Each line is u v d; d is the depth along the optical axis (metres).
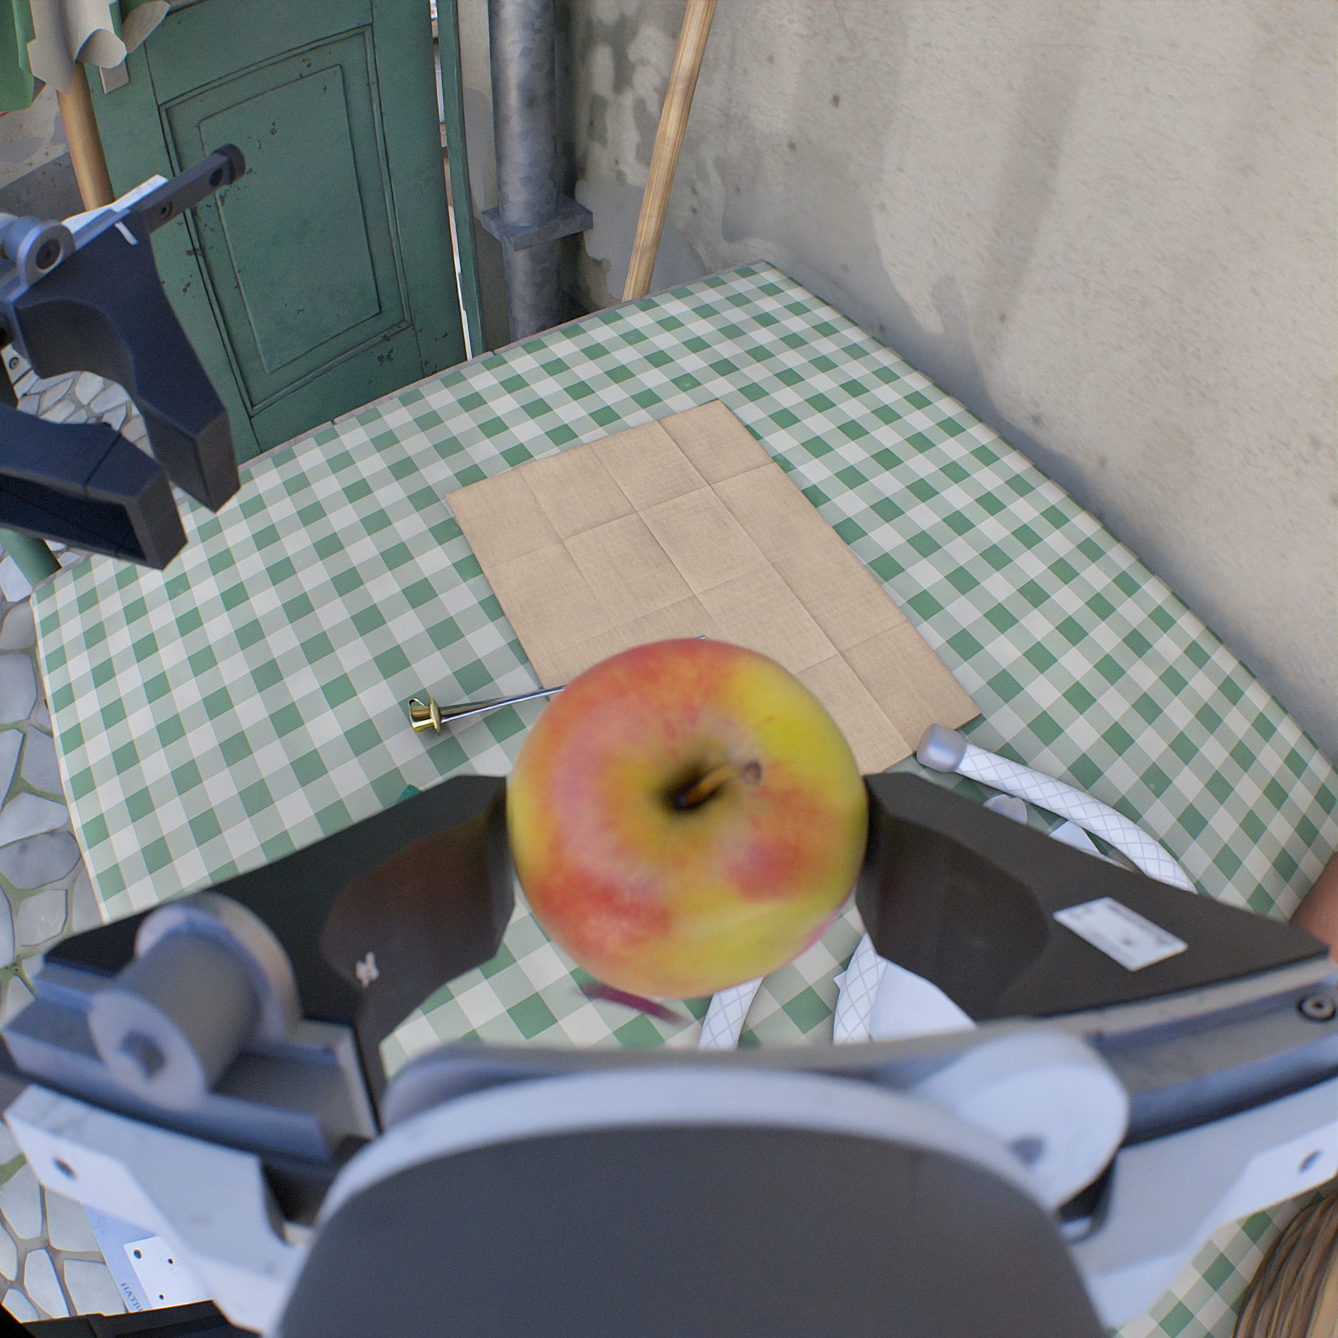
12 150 1.694
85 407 1.744
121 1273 0.431
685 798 0.132
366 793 0.434
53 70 0.478
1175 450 0.536
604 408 0.615
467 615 0.504
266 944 0.067
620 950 0.120
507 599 0.507
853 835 0.128
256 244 1.162
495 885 0.133
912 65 0.538
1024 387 0.633
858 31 0.555
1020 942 0.099
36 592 0.496
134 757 0.432
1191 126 0.388
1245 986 0.069
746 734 0.128
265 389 1.376
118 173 0.878
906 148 0.595
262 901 0.092
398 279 1.446
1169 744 0.474
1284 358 0.422
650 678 0.132
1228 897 0.415
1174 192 0.428
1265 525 0.494
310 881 0.099
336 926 0.093
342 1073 0.065
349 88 1.091
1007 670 0.501
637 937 0.118
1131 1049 0.066
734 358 0.658
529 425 0.601
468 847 0.125
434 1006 0.372
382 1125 0.072
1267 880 0.420
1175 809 0.449
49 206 1.949
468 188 1.319
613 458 0.579
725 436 0.597
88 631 0.480
